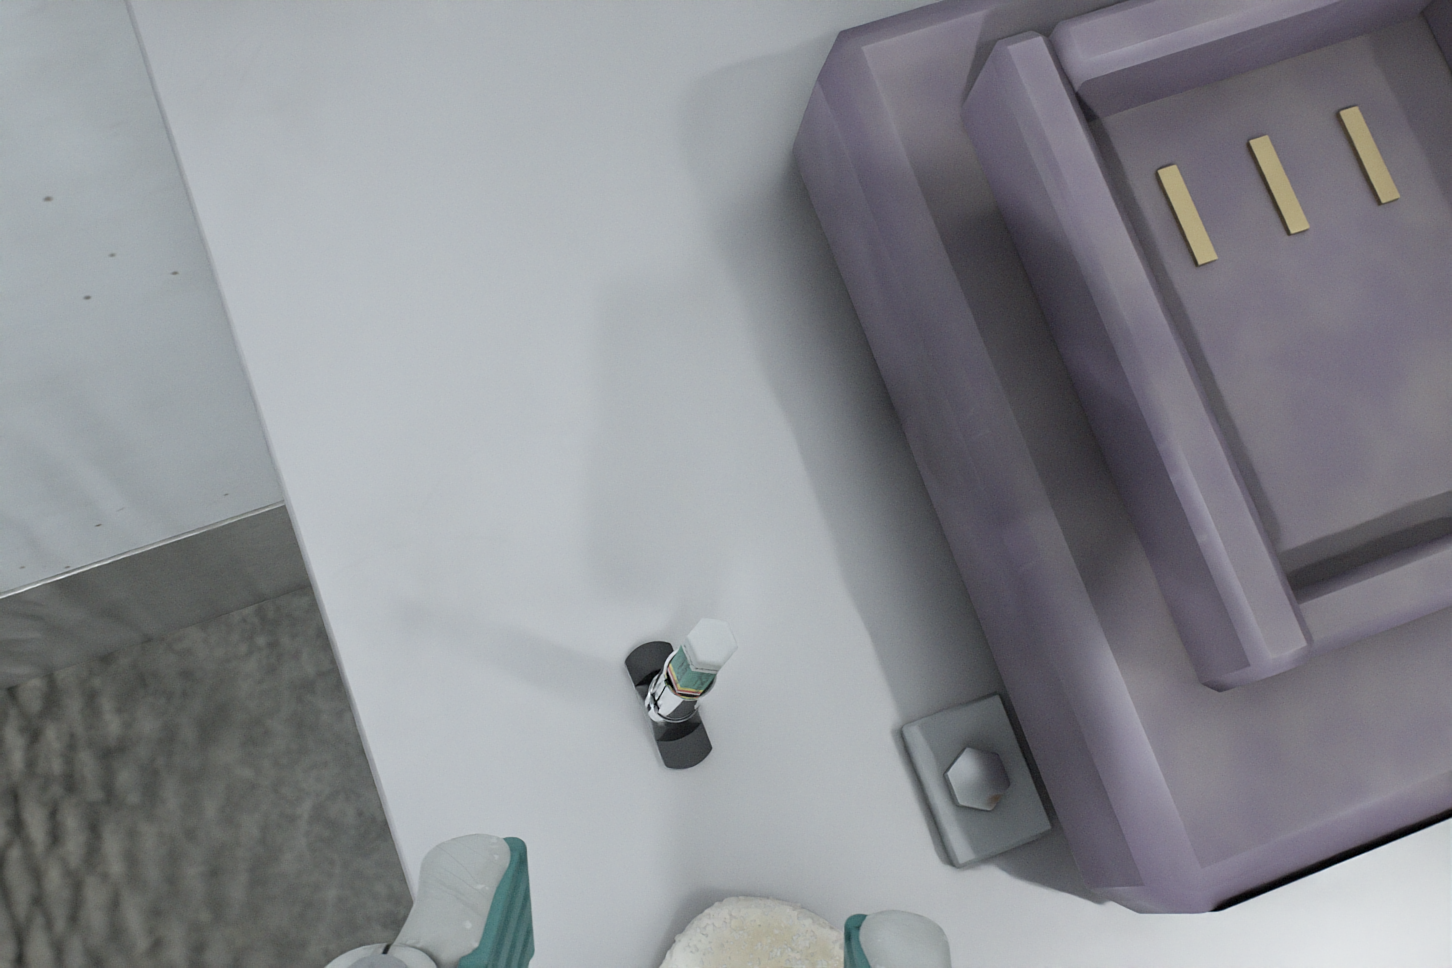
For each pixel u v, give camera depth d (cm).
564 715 35.4
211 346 75.6
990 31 34.3
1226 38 32.0
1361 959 35.7
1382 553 32.5
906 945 22.6
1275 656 28.9
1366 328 33.5
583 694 35.6
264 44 38.3
